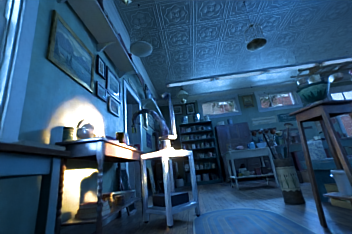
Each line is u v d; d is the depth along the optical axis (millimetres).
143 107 4485
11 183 1008
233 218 1661
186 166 5717
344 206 1711
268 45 4197
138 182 3530
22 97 1119
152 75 5000
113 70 2774
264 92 6398
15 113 1061
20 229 1029
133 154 2063
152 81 5328
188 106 6601
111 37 2236
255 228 1357
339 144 1189
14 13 1205
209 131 6177
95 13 1887
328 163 1806
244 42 4009
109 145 1473
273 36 3911
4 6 1225
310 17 3501
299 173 3550
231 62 4746
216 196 3008
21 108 1103
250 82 6037
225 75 4334
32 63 1254
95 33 2148
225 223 1541
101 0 1986
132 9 2932
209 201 2633
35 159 659
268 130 6026
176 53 4161
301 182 3497
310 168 1381
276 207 1915
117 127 2645
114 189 2271
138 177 3558
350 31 4046
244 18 3345
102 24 2031
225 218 1686
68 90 1610
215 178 5743
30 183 1120
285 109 6188
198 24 3379
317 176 2041
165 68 4725
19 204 1038
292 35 3945
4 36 1138
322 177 2037
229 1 2967
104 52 2516
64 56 1598
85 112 1842
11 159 574
